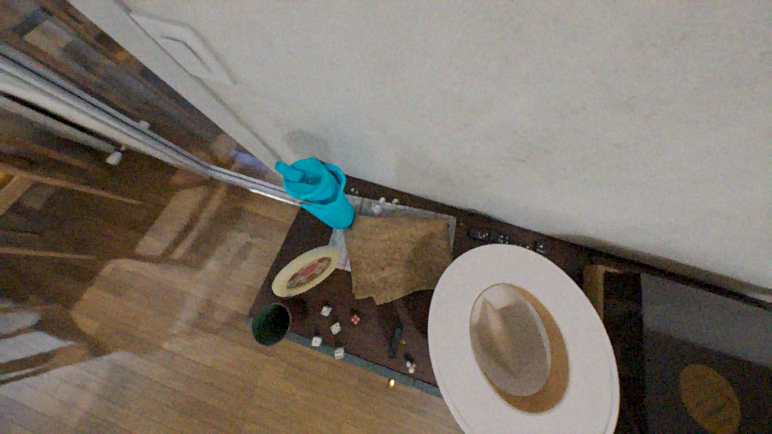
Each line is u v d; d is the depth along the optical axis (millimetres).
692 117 183
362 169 512
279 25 224
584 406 331
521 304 440
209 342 1124
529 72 190
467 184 418
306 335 450
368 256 476
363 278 472
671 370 370
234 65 306
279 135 479
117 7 257
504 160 315
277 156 609
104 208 1353
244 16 227
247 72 311
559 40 162
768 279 396
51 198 1369
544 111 221
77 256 1179
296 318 402
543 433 321
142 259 1255
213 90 388
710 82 157
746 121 173
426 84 235
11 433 994
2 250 961
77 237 1291
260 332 387
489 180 379
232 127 524
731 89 157
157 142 1033
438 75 221
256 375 1080
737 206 258
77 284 1206
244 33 248
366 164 478
